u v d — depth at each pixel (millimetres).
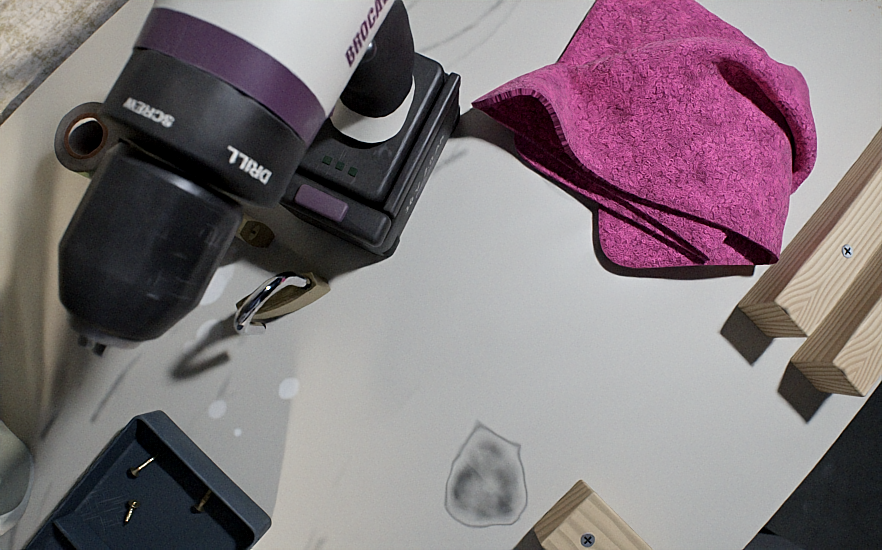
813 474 1073
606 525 295
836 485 1068
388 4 169
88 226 132
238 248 352
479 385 336
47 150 365
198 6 129
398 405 336
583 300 342
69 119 313
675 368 334
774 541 914
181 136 128
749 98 320
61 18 359
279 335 343
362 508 328
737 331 336
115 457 326
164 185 134
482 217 350
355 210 285
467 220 350
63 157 310
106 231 130
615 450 329
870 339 290
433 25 369
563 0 370
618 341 338
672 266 328
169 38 130
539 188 352
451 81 296
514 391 335
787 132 319
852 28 363
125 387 341
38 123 368
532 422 332
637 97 325
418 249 349
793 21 365
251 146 138
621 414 332
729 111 317
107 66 372
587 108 340
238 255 351
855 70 359
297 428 335
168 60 129
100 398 340
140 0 379
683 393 332
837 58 360
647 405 332
